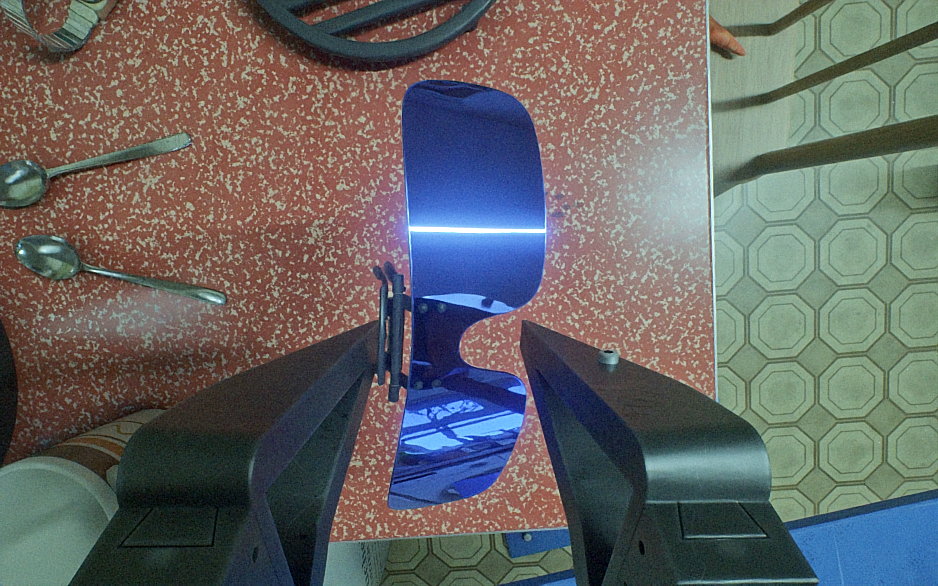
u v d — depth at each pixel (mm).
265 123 301
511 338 314
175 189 308
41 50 300
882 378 1059
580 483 107
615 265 306
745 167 573
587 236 304
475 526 331
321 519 101
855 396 1066
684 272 305
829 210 1017
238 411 79
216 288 316
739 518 70
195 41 296
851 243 1024
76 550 284
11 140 307
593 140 296
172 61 298
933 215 1012
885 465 1084
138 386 326
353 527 334
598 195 301
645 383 93
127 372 325
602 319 310
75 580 61
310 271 312
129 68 299
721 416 78
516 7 288
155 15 295
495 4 288
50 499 287
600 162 298
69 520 293
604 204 301
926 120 386
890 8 964
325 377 98
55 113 304
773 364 1062
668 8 286
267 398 85
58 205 312
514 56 292
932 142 385
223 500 69
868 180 1007
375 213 306
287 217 308
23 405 330
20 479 262
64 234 314
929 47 971
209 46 296
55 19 297
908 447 1077
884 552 309
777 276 1038
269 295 315
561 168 299
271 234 310
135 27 296
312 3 278
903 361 1053
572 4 287
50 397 329
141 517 68
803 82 506
